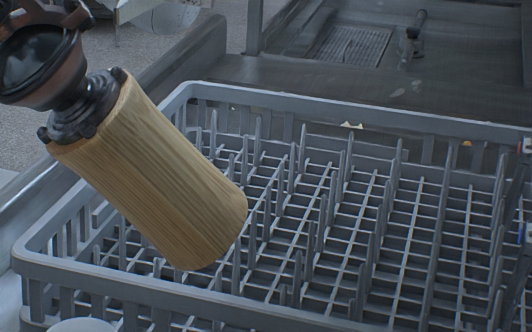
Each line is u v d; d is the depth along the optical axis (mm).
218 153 1205
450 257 1188
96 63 4216
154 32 810
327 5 2237
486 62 1855
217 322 812
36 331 811
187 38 1490
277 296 893
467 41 1993
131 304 765
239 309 724
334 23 2141
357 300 827
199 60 1506
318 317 710
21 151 3260
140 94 469
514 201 974
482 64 1842
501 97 1479
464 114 1404
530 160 943
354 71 1583
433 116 1123
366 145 1166
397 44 1957
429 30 2068
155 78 1316
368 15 2176
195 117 1359
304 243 1252
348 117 1159
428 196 1101
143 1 530
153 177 472
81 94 458
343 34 2079
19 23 438
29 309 827
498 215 948
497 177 1064
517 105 1446
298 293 847
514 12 2093
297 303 850
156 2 543
